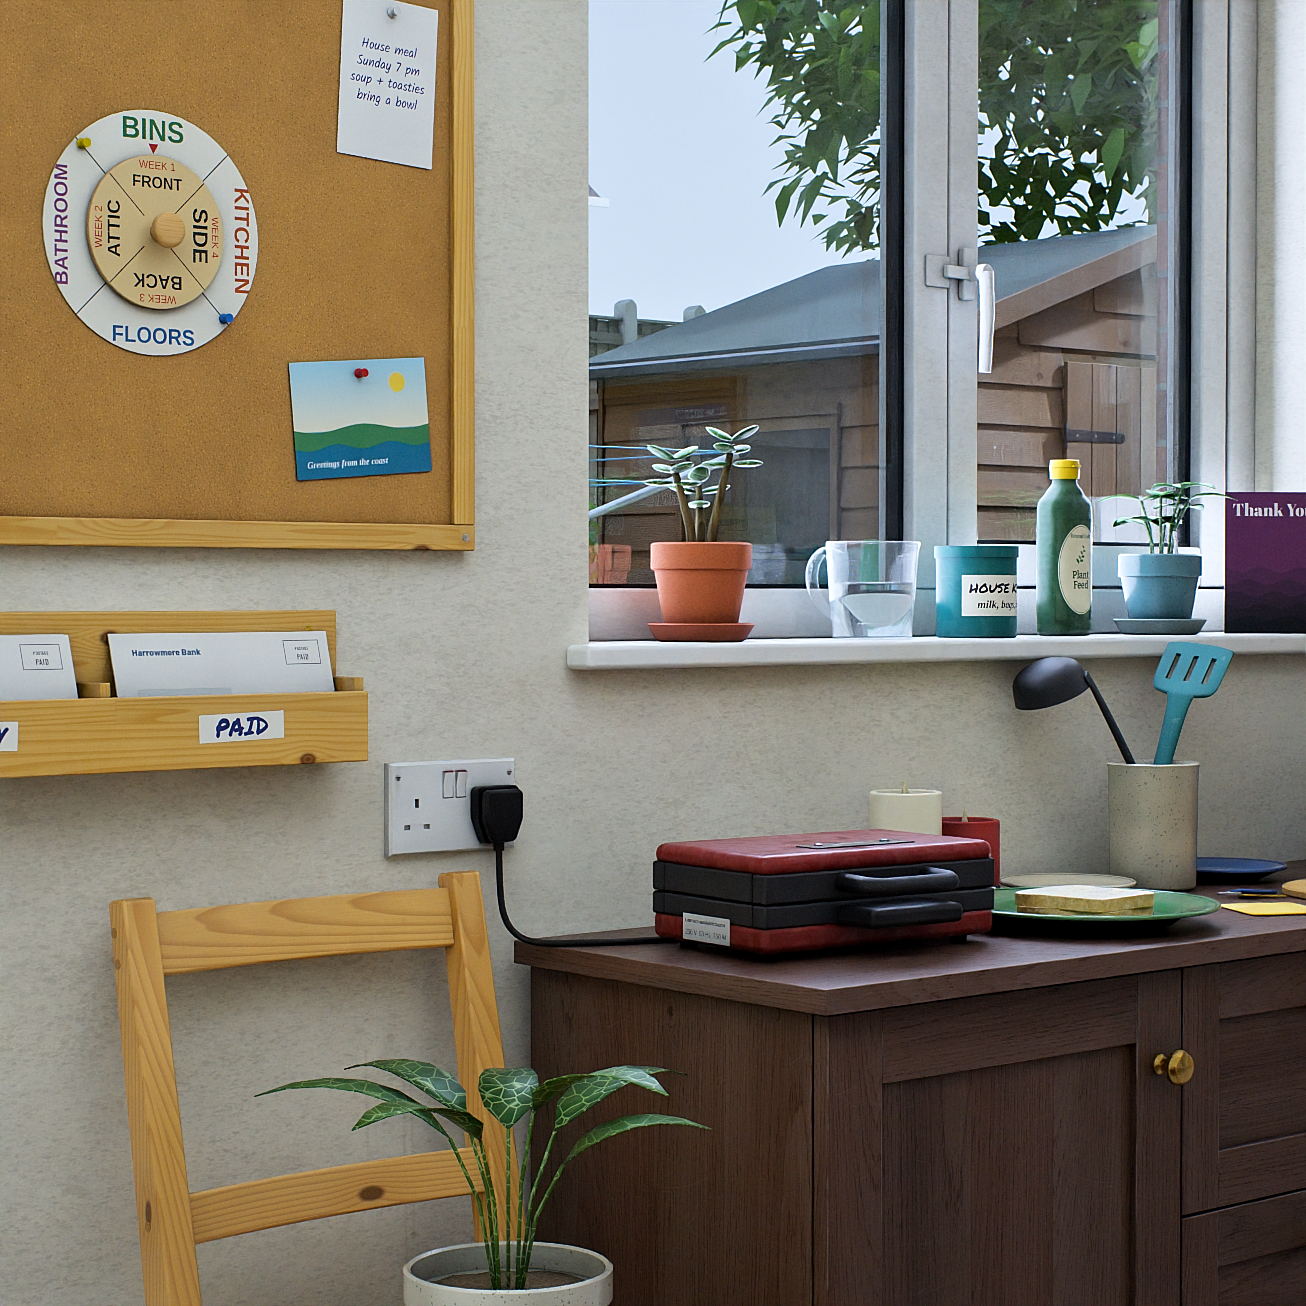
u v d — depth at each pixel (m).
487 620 2.635
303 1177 2.407
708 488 2.887
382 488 2.543
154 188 2.374
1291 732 3.445
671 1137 2.495
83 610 2.358
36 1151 2.338
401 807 2.562
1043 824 3.151
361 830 2.546
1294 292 3.526
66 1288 2.358
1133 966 2.566
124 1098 2.391
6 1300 2.322
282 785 2.490
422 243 2.567
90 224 2.335
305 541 2.481
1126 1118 2.605
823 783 2.925
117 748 2.315
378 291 2.536
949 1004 2.436
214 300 2.422
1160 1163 2.626
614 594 2.885
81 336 2.341
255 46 2.447
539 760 2.679
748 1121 2.416
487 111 2.625
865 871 2.528
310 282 2.488
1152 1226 2.620
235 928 2.414
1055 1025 2.527
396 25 2.542
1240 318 3.549
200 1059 2.440
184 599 2.421
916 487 3.172
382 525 2.535
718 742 2.828
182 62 2.399
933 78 3.179
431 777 2.584
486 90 2.624
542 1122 2.639
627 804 2.751
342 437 2.511
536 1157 2.647
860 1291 2.370
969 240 3.225
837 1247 2.351
